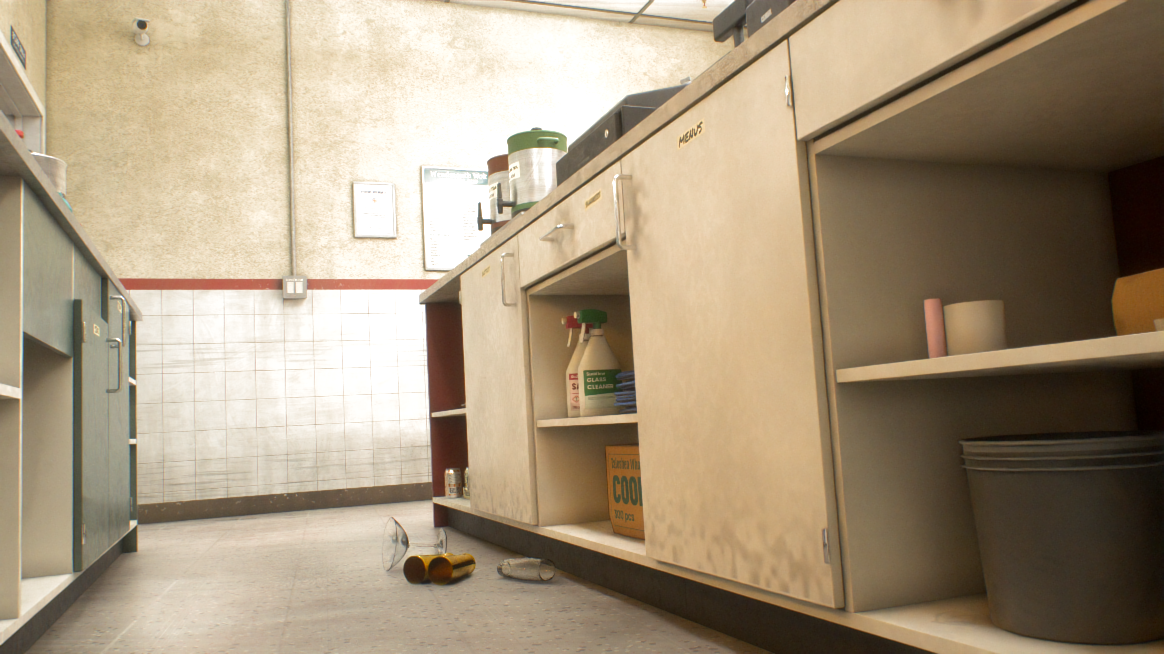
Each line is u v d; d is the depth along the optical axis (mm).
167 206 4819
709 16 5910
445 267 5300
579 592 2090
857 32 1137
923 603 1227
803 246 1252
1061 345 893
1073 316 1392
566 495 2435
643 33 5967
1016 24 910
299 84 5138
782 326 1302
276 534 3737
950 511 1267
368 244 5170
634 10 5766
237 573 2696
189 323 4790
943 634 1058
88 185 4696
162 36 4909
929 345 1149
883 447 1240
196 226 4858
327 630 1835
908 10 1052
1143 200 1398
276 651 1678
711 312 1493
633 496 2064
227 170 4947
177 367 4745
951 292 1313
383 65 5323
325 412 4981
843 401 1225
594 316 2280
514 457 2545
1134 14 848
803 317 1254
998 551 1050
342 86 5223
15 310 1559
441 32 5474
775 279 1317
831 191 1259
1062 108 1115
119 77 4809
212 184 4911
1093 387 1389
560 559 2421
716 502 1487
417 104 5368
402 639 1717
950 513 1266
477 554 2812
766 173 1334
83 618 2115
